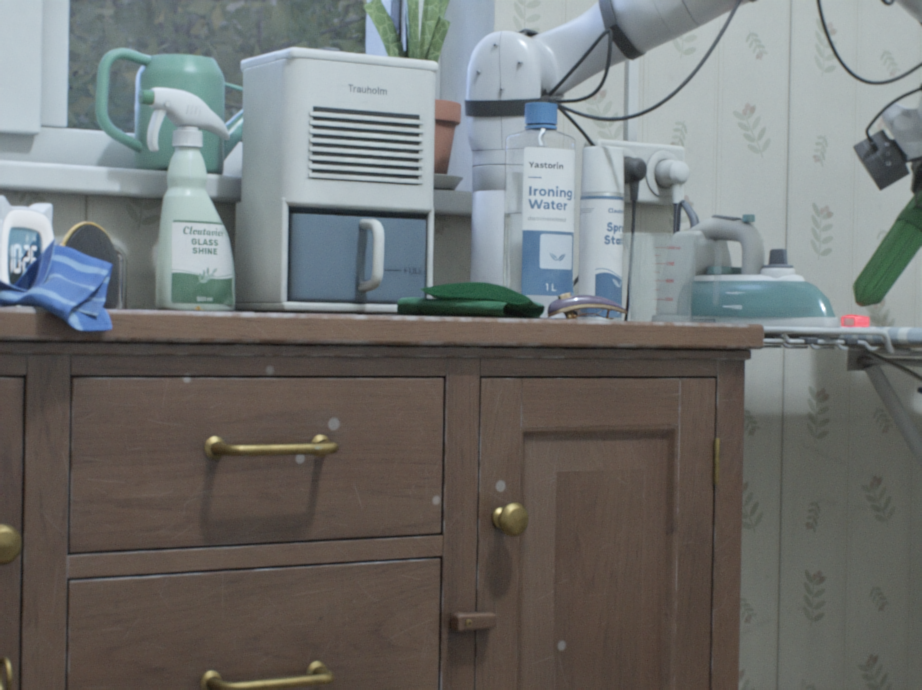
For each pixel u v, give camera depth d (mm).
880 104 2829
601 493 1992
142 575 1714
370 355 1827
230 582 1755
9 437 1636
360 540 1830
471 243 2280
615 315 2196
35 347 1641
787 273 2306
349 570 1825
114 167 2292
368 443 1834
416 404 1863
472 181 2280
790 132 2731
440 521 1881
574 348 1961
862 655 2830
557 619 1964
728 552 2088
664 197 2563
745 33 2681
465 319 1873
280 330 1760
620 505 2006
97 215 2152
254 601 1769
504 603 1925
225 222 2241
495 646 1920
